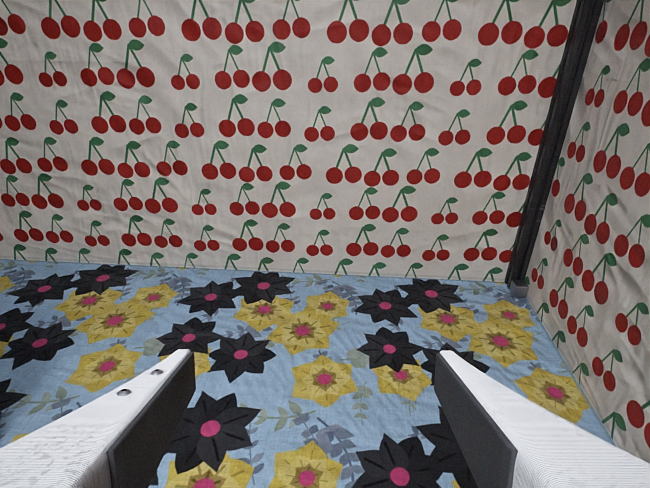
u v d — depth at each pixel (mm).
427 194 841
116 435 74
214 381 661
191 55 745
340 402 628
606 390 594
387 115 772
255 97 773
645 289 524
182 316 807
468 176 818
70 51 756
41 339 744
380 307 839
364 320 802
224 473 527
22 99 804
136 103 793
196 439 569
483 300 865
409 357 714
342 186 846
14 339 743
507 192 828
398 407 621
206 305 839
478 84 736
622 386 560
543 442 73
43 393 636
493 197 835
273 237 914
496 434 78
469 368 105
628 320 554
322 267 943
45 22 735
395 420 600
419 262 919
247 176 849
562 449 71
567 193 726
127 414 81
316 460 544
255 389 648
